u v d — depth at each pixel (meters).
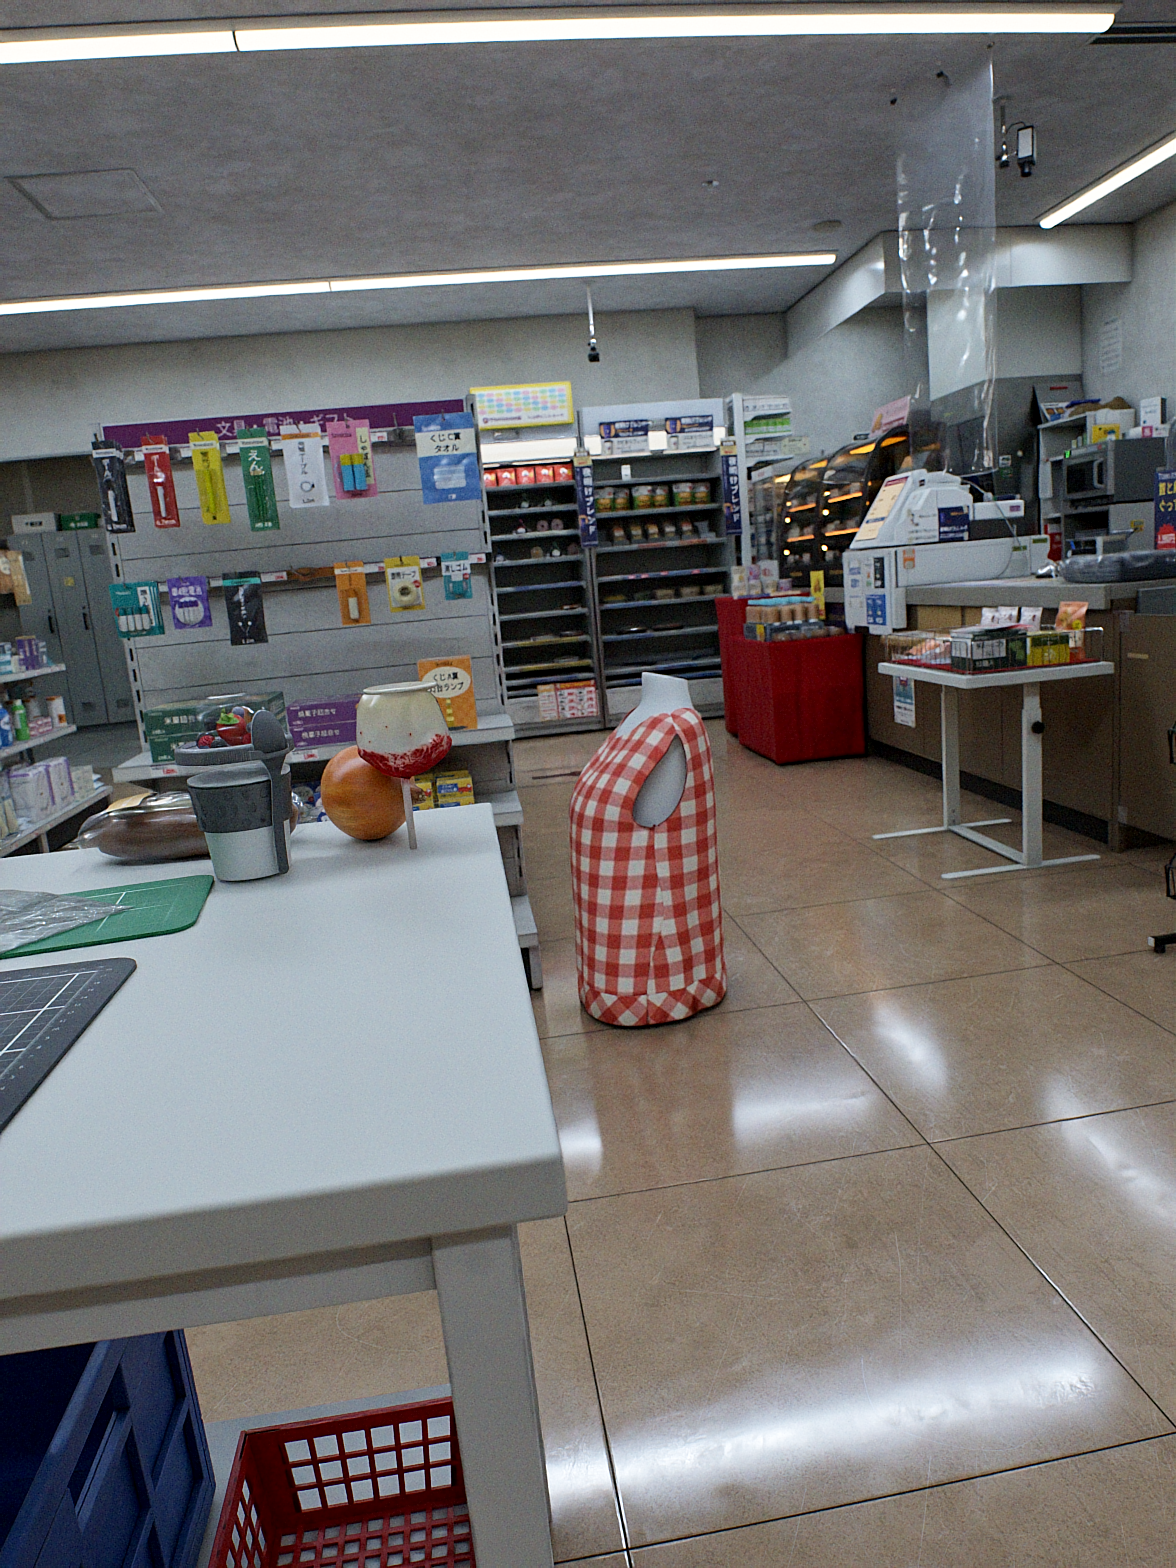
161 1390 0.809
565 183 4.487
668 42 3.346
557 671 6.859
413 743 0.736
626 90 3.662
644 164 4.353
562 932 2.817
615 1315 1.325
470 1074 0.408
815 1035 2.066
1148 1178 1.500
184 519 2.407
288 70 3.299
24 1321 0.360
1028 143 3.935
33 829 4.169
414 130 3.829
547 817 4.225
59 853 0.877
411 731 0.736
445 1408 0.857
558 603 6.779
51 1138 0.384
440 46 3.243
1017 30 3.353
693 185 4.642
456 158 4.118
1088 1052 1.890
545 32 3.140
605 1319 1.320
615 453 6.152
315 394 6.597
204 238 4.727
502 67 3.416
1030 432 6.344
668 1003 2.157
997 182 4.909
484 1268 0.371
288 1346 1.318
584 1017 2.254
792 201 4.958
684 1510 1.032
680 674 6.567
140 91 3.331
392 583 2.302
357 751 0.756
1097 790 3.118
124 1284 0.362
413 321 6.542
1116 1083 1.772
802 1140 1.693
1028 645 2.899
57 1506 0.593
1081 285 6.218
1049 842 3.235
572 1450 1.119
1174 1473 1.015
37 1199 0.343
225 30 2.997
